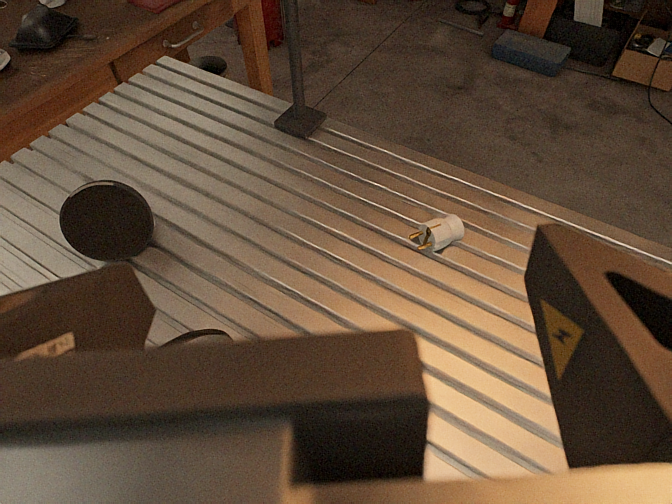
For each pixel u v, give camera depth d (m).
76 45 0.988
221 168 0.619
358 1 2.777
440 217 0.559
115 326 0.088
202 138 0.659
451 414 0.415
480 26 2.529
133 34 1.011
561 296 0.082
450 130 2.014
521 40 2.310
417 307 0.481
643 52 2.167
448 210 0.564
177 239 0.545
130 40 0.996
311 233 0.546
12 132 0.903
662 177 1.808
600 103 2.107
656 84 2.068
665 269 0.503
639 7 1.939
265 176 0.609
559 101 2.124
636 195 1.752
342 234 0.545
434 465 0.388
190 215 0.568
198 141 0.655
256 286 0.502
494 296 0.487
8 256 0.535
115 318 0.089
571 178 1.816
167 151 0.646
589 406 0.075
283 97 2.192
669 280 0.073
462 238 0.536
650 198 1.741
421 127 2.031
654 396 0.058
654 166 1.847
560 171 1.841
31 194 0.597
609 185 1.788
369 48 2.445
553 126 2.014
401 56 2.390
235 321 0.478
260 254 0.529
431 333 0.463
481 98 2.151
